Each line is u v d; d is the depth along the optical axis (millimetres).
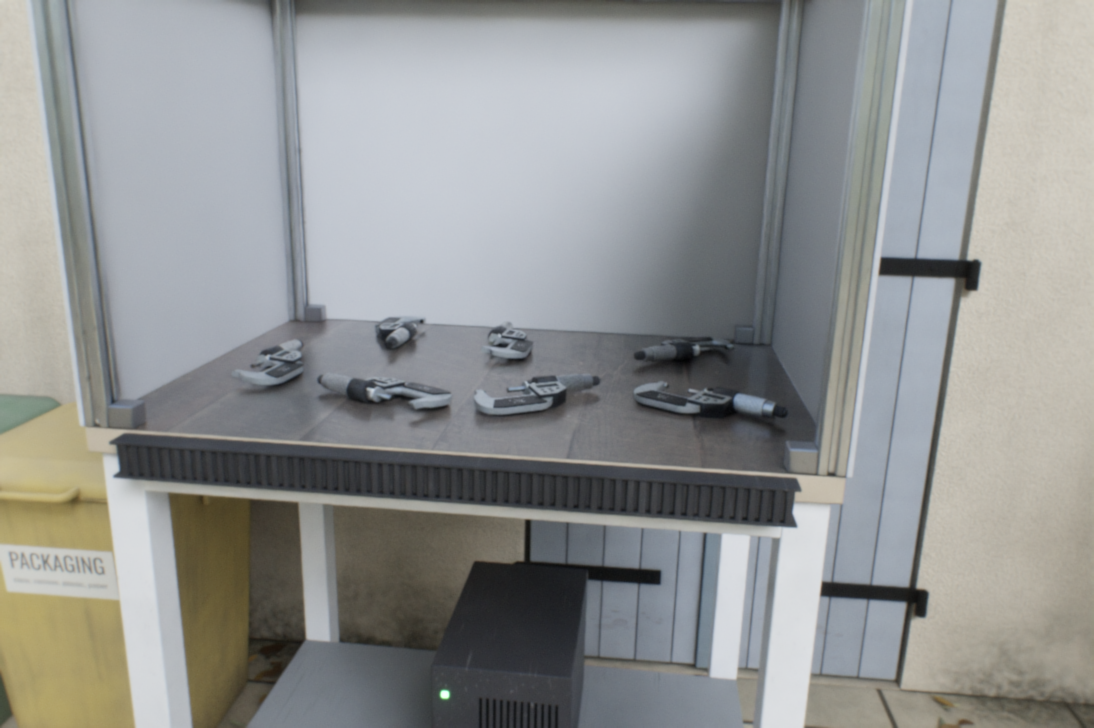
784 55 1305
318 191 1477
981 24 1554
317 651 1611
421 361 1272
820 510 899
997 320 1686
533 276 1471
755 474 886
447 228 1467
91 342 938
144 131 1052
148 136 1061
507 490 895
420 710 1455
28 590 1487
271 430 970
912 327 1708
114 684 1535
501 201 1444
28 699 1567
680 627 1932
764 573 1878
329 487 916
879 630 1887
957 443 1758
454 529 1920
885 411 1758
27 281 1864
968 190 1631
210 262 1229
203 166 1195
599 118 1390
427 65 1401
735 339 1430
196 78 1165
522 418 1031
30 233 1834
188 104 1148
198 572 1581
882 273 1681
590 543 1900
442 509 951
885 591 1856
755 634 1919
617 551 1898
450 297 1498
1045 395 1715
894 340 1718
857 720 1813
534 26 1365
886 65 771
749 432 1002
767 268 1397
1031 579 1819
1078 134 1584
